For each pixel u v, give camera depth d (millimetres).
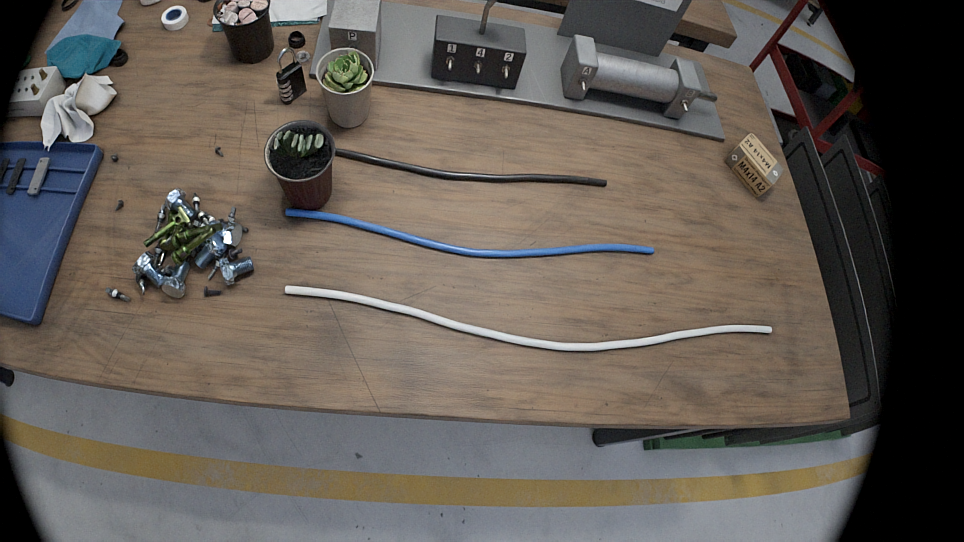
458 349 563
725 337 621
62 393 1256
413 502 1298
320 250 590
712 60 873
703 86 817
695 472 1433
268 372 522
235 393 508
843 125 1426
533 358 572
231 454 1278
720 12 959
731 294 651
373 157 646
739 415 578
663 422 561
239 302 549
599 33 794
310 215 599
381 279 586
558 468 1388
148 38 699
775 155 791
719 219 705
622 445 1440
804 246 714
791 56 1570
